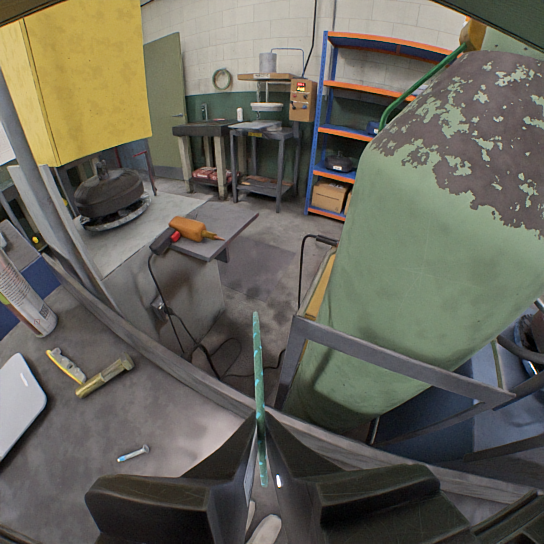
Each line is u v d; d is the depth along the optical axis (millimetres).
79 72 302
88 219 733
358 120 1885
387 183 143
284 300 1559
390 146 142
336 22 1297
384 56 1354
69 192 810
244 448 68
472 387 157
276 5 1342
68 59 265
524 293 102
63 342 346
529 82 62
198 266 1041
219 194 2615
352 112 1857
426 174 116
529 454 175
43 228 646
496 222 91
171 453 244
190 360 707
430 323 154
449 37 978
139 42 374
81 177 2182
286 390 355
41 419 237
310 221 2329
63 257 717
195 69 2121
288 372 301
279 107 1847
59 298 424
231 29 1649
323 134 2146
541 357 175
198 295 1123
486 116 83
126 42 347
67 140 362
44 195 205
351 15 1201
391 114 1694
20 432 200
